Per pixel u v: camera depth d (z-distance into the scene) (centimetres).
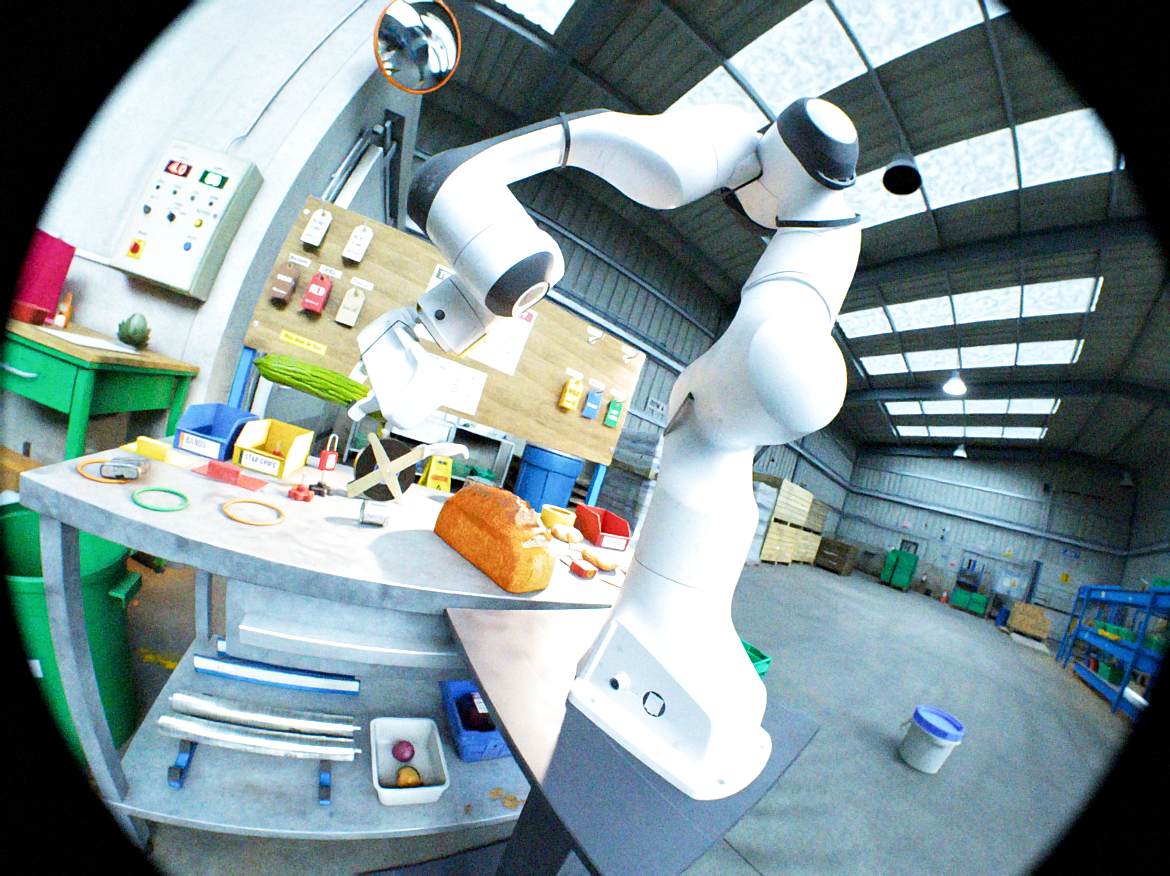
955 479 997.6
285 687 61.5
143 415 76.6
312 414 240.3
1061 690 187.7
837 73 225.7
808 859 62.1
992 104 155.6
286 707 56.5
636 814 17.0
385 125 133.7
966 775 91.3
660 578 29.7
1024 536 732.9
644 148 28.8
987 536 848.2
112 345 50.5
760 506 625.4
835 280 29.8
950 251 356.2
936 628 443.7
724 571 29.0
